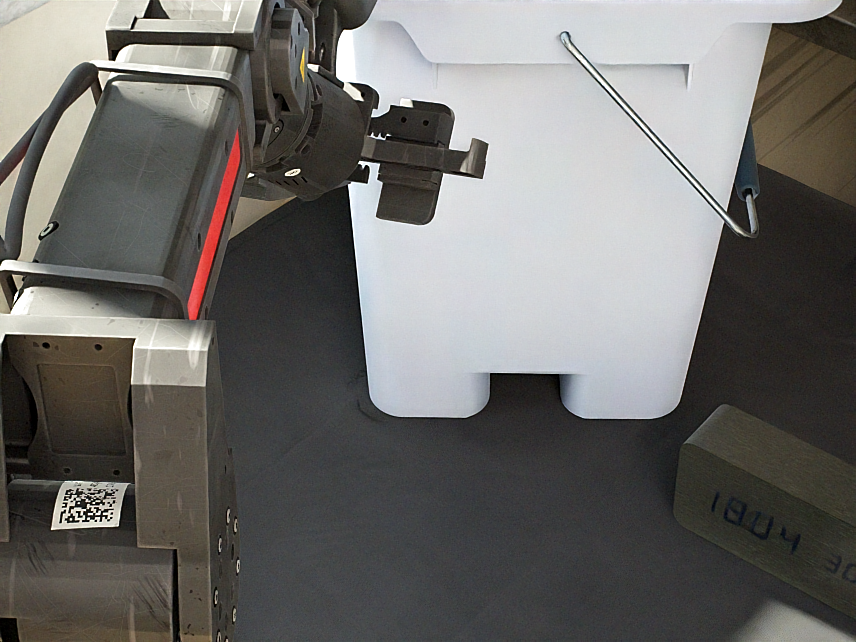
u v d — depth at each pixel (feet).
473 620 3.443
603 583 3.507
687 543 3.582
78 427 1.861
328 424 3.843
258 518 3.648
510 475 3.728
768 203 4.379
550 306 3.616
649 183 3.389
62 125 3.831
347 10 2.845
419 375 3.763
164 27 2.304
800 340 4.021
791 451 3.440
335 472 3.742
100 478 1.894
